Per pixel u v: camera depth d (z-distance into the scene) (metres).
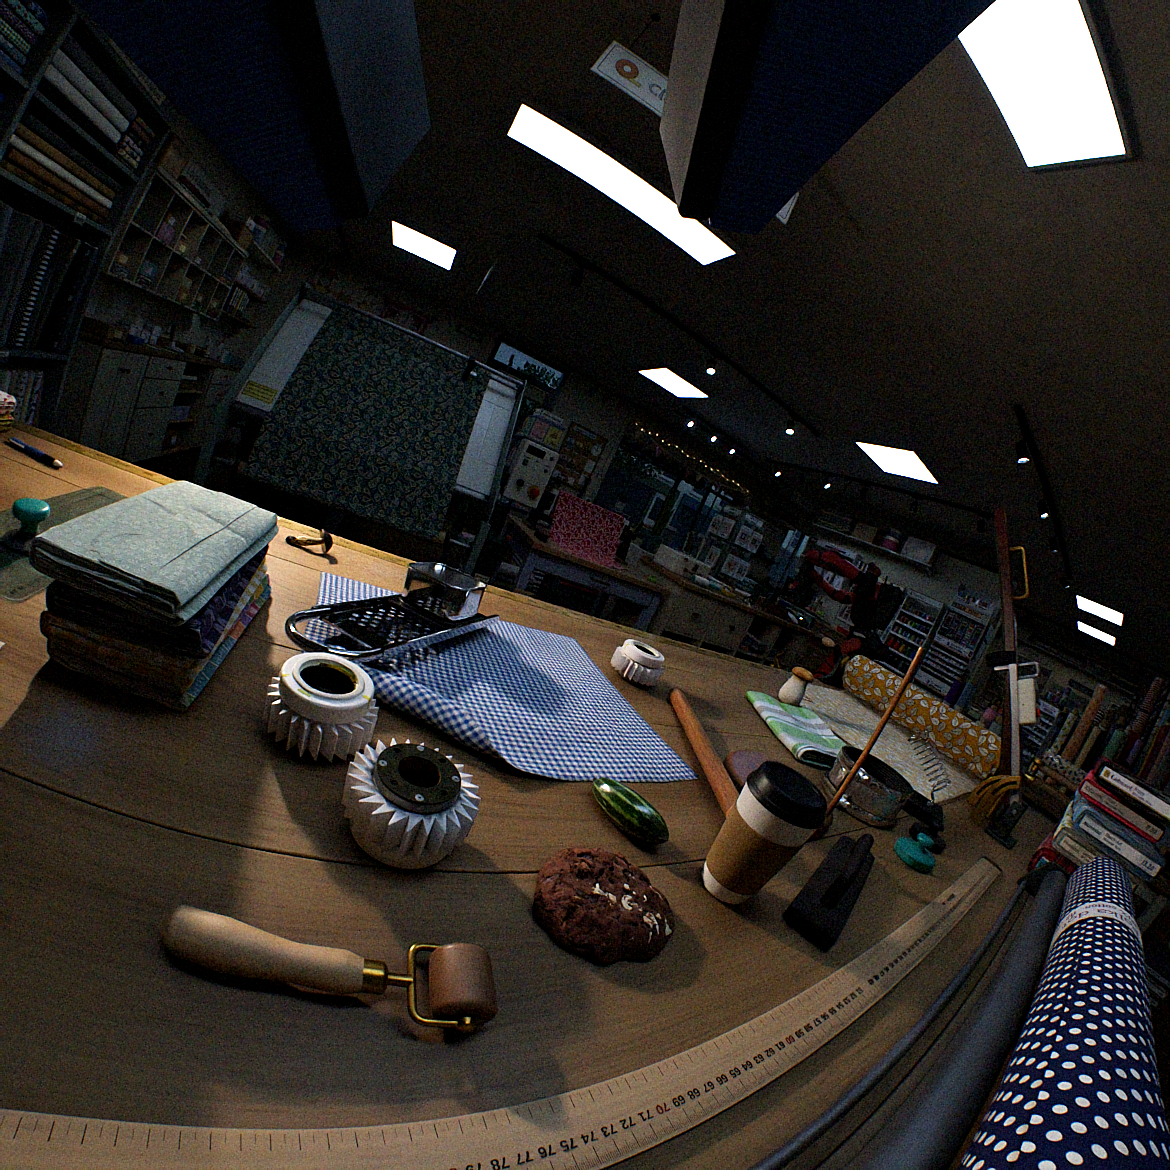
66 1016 0.052
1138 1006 0.091
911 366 2.066
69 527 0.169
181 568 0.213
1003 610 0.824
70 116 0.560
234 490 1.985
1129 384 1.074
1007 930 0.328
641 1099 0.128
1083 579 3.118
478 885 0.231
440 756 0.258
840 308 1.937
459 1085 0.115
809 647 5.406
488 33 0.938
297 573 0.493
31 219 0.671
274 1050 0.093
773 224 1.574
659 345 3.665
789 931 0.279
